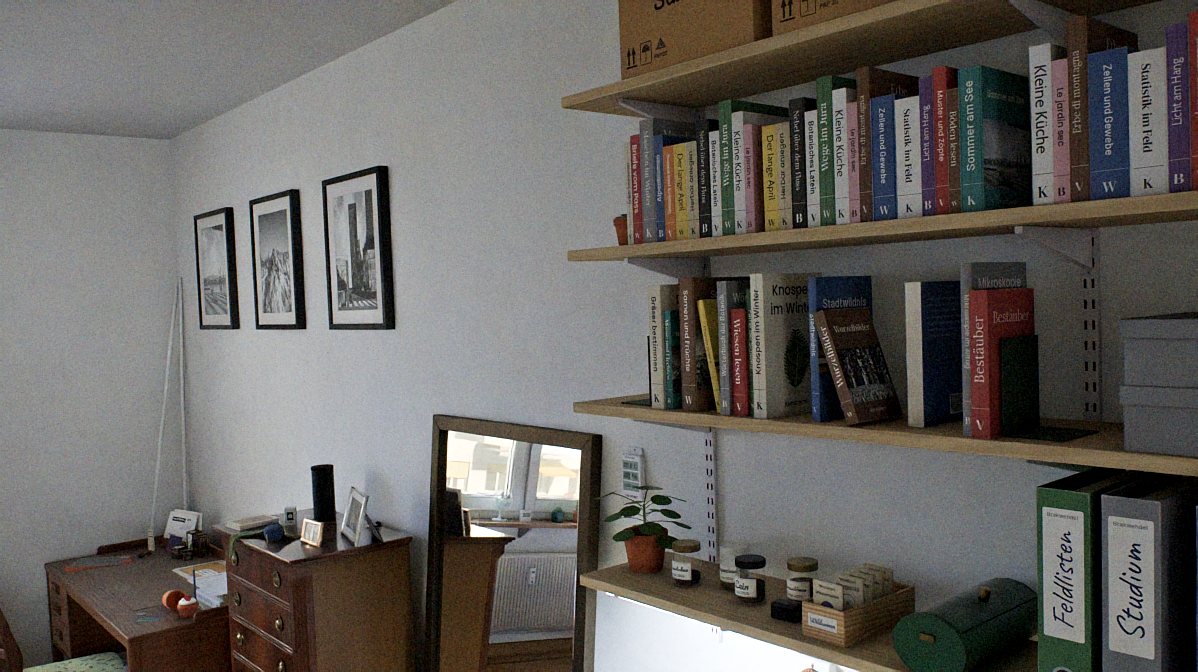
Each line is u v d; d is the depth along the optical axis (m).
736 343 1.739
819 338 1.616
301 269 3.734
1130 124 1.220
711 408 1.847
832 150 1.565
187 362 4.862
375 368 3.336
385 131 3.190
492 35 2.700
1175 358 1.185
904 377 1.777
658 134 1.890
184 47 3.193
